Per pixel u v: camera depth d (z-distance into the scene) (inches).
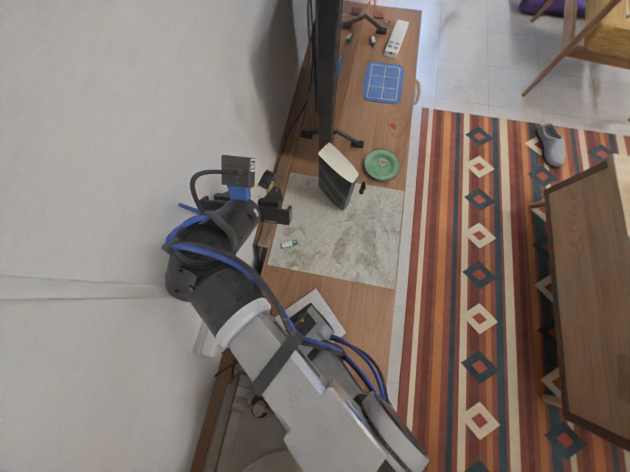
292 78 30.91
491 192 51.50
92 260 8.96
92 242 8.84
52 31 6.66
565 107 57.74
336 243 26.43
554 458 38.10
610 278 32.93
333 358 14.04
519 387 40.99
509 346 42.83
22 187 6.62
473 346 42.93
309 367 8.22
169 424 16.35
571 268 38.42
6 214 6.40
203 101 13.78
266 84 22.64
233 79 16.60
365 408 8.20
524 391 40.80
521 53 62.93
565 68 61.22
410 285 46.18
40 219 7.16
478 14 67.38
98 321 9.66
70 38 7.09
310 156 29.73
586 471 37.56
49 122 6.96
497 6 68.17
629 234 31.50
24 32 6.13
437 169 53.32
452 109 58.13
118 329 10.71
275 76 24.64
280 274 25.60
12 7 5.85
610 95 58.54
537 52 62.94
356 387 11.83
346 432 7.14
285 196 28.17
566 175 52.36
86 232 8.56
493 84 60.13
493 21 66.48
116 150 9.12
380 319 24.13
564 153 51.77
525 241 48.29
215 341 17.86
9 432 7.34
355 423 7.21
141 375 12.72
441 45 64.23
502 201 50.86
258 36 19.21
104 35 7.99
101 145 8.54
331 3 12.85
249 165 12.77
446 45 64.20
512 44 63.90
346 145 30.10
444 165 53.58
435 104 58.65
